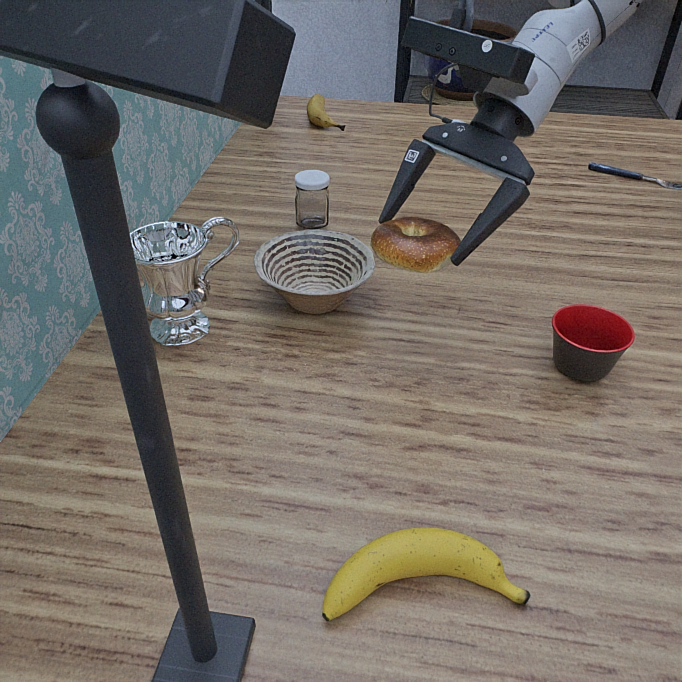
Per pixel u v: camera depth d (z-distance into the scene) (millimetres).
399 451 634
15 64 601
